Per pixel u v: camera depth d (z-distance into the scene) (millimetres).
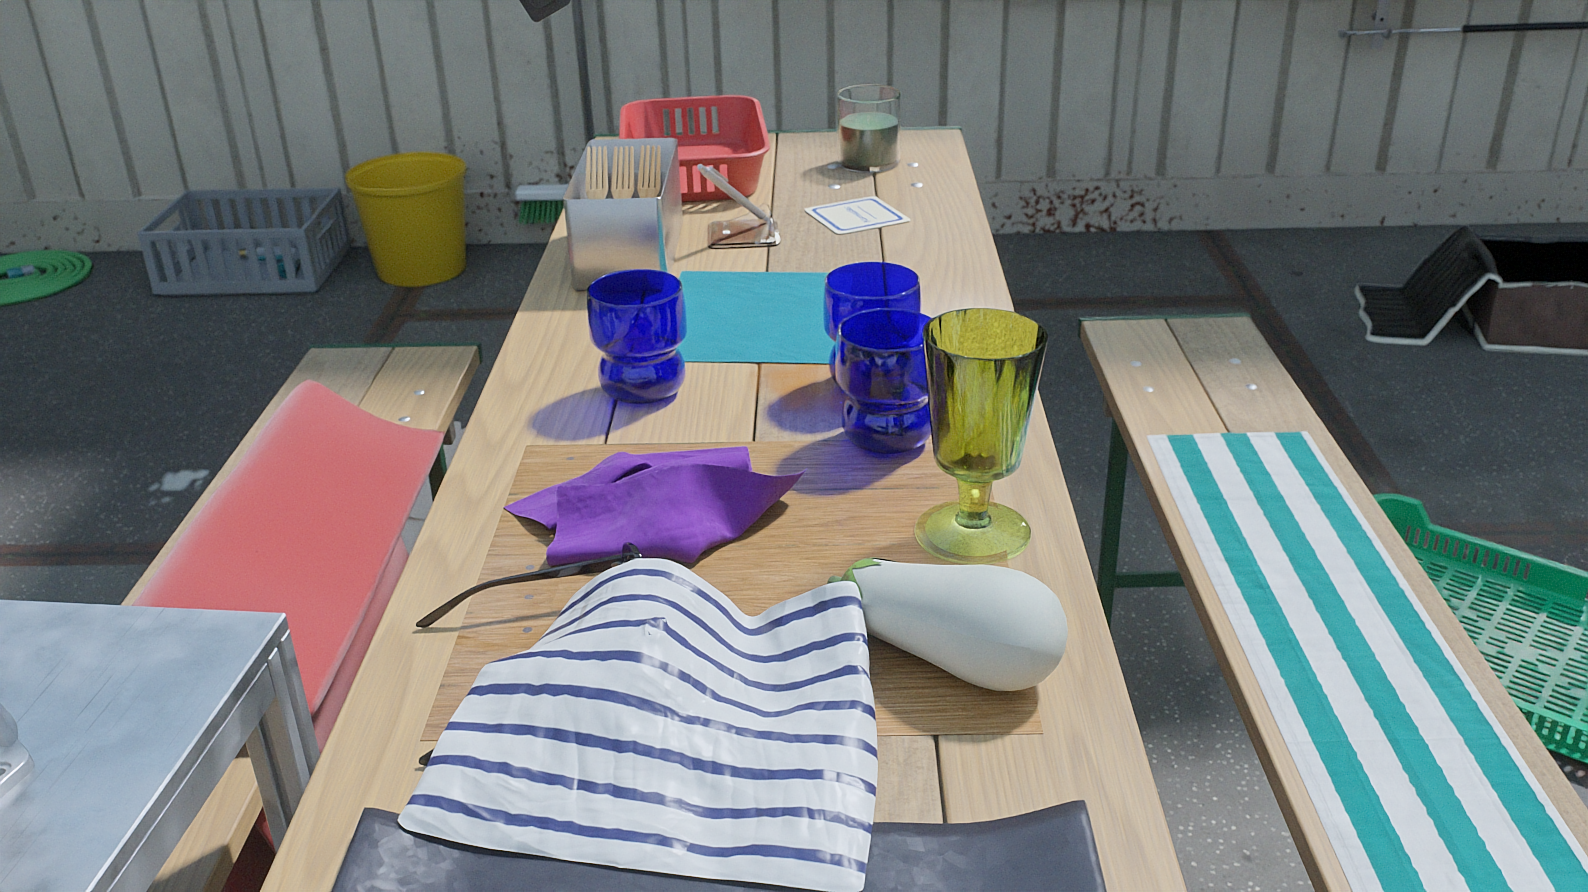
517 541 1070
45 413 2968
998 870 769
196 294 3495
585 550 1028
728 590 1008
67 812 956
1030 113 3590
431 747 872
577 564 984
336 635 1432
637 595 910
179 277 3572
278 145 3655
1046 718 881
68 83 3566
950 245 1571
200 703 1052
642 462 1108
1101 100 3554
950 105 3565
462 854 791
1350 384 2930
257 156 3668
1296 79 3522
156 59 3541
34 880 903
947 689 906
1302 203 3671
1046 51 3514
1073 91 3543
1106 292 3372
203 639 1121
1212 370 1957
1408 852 1178
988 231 1605
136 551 2498
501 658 891
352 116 3616
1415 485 2580
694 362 1331
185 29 3497
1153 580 2078
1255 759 1965
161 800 974
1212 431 1808
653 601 903
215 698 1057
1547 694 2050
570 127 3623
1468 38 3486
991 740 864
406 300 3439
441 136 3620
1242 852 1816
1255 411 1851
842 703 858
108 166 3670
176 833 999
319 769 857
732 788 816
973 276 1493
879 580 923
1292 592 1500
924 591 895
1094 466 2668
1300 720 1324
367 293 3483
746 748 833
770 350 1346
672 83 3565
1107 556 2049
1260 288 3369
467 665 941
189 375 3108
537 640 962
